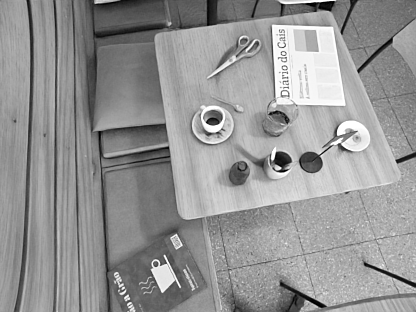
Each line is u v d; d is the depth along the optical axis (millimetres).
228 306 1225
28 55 713
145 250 873
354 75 754
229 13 1792
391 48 1690
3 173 553
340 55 777
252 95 734
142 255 869
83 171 855
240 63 769
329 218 1350
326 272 1269
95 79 1155
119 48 1024
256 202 638
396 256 1291
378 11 1785
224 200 640
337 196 1386
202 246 882
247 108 721
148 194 939
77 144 856
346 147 665
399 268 1274
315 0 1231
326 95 725
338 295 1236
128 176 961
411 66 857
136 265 859
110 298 837
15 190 572
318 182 654
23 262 564
